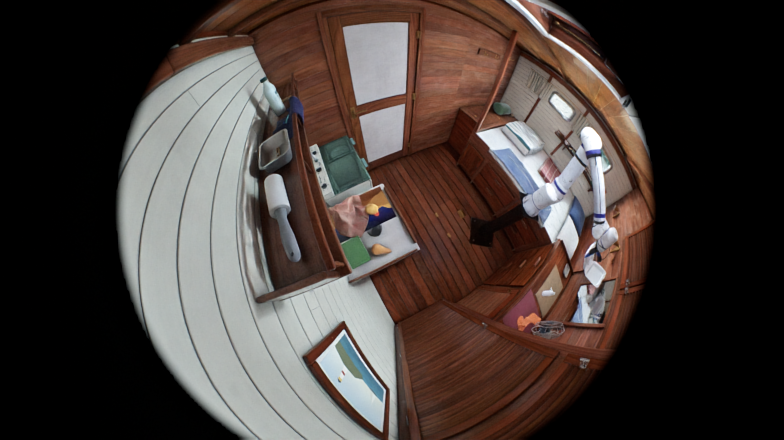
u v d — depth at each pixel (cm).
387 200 106.4
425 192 205.2
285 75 65.8
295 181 35.9
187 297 5.5
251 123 38.3
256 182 35.9
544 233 106.4
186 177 10.3
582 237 86.2
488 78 131.3
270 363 12.0
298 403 8.5
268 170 35.5
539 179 129.8
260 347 12.8
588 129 24.1
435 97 145.6
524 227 130.5
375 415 16.3
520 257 131.7
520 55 86.1
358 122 140.0
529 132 142.0
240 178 28.2
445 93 143.6
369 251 94.1
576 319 29.3
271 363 12.2
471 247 174.7
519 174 131.4
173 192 7.2
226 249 17.5
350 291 78.3
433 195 203.2
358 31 58.3
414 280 164.6
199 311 6.4
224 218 19.5
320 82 85.9
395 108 143.7
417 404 25.3
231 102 24.3
